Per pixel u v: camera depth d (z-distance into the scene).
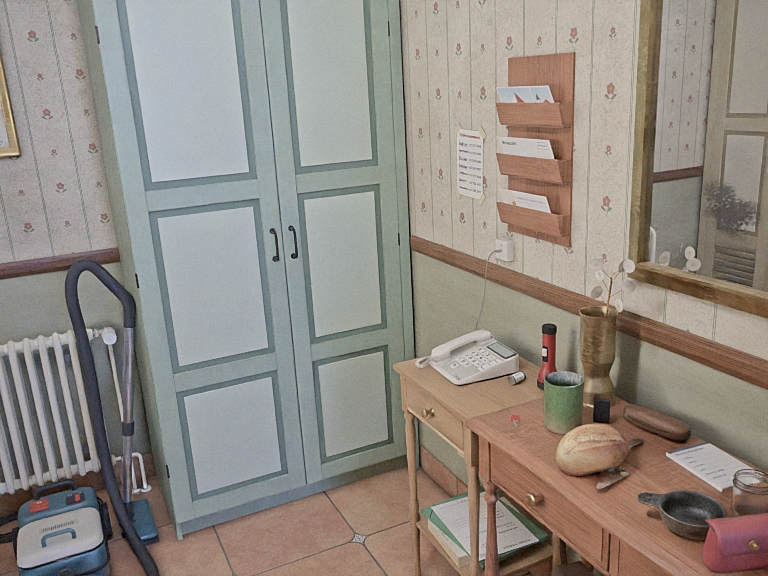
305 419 2.652
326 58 2.363
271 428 2.601
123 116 2.125
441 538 2.096
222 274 2.380
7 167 2.500
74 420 2.664
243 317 2.450
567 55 1.724
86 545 2.271
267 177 2.367
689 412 1.579
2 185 2.507
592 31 1.646
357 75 2.425
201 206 2.301
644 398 1.700
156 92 2.153
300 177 2.419
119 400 2.767
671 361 1.601
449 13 2.175
